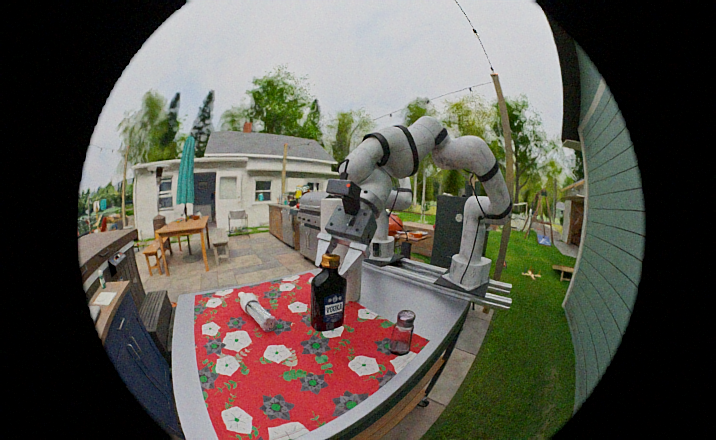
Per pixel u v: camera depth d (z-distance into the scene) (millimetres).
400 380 235
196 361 173
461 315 421
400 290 578
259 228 5924
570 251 3506
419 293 555
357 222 323
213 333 269
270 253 3496
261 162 8426
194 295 379
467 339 1286
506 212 379
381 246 749
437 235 1614
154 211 3158
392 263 822
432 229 3563
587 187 897
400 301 510
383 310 465
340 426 142
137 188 2441
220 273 2281
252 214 5970
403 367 265
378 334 366
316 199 2765
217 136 7546
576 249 3658
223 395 135
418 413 648
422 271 721
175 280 1672
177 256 2483
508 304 388
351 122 22923
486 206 439
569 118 849
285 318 394
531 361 725
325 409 171
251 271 2555
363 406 182
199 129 11376
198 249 3121
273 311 413
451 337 461
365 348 321
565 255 3141
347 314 441
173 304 1151
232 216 4242
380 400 194
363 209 336
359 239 313
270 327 337
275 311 415
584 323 517
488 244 4831
